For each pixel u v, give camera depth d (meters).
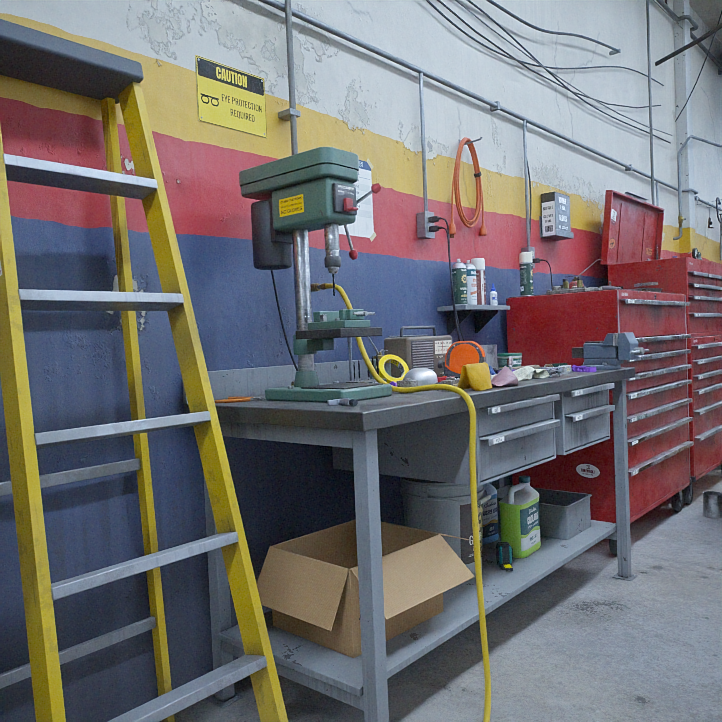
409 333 2.910
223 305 2.165
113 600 1.871
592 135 4.436
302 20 2.412
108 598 1.860
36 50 1.579
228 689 2.049
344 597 1.830
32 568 1.337
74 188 1.652
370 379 2.298
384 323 2.781
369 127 2.723
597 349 2.818
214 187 2.143
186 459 2.054
